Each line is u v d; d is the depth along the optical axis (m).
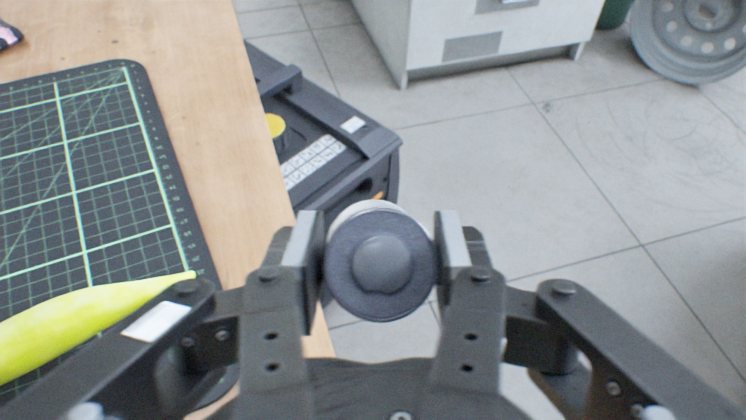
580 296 0.127
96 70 0.427
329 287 0.156
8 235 0.324
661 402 0.097
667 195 1.586
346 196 1.128
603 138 1.732
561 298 0.126
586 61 1.997
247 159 0.377
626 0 2.037
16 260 0.313
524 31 1.793
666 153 1.700
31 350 0.242
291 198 1.010
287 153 1.090
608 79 1.933
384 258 0.157
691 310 1.344
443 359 0.100
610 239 1.474
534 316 0.129
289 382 0.095
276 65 1.232
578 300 0.125
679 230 1.503
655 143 1.727
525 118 1.779
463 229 0.169
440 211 0.172
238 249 0.329
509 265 1.406
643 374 0.103
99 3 0.495
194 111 0.406
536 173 1.621
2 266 0.310
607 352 0.109
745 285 1.395
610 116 1.803
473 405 0.086
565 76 1.933
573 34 1.869
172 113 0.404
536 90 1.875
